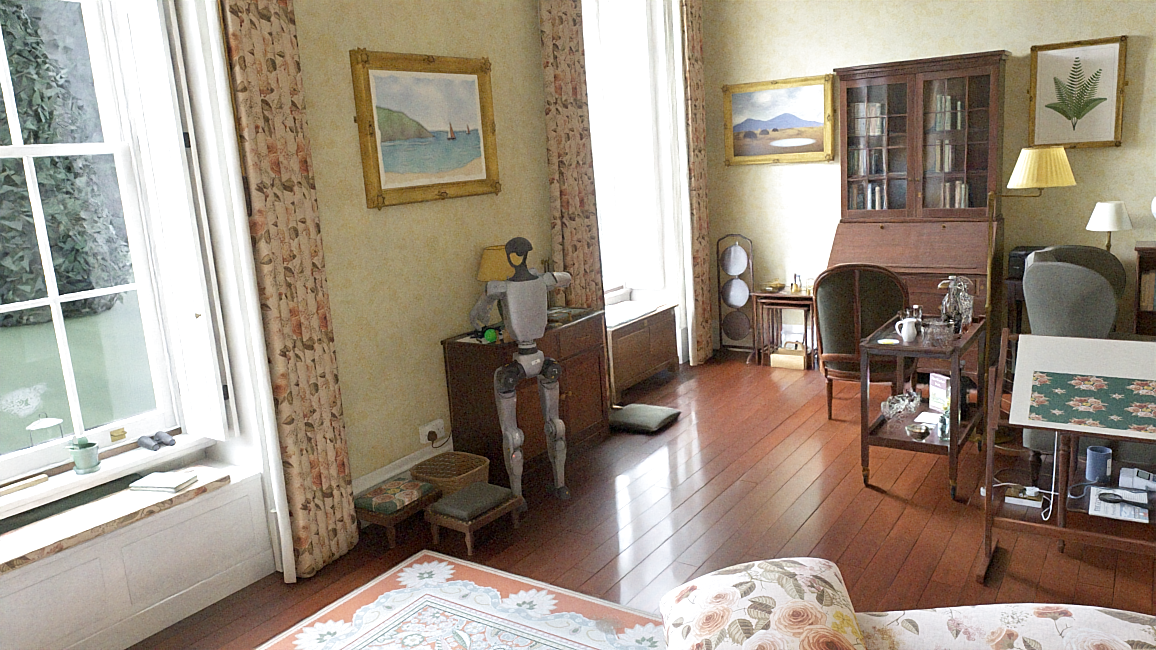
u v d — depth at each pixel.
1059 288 3.766
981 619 1.541
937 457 4.458
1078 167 5.418
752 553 3.563
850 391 5.690
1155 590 3.085
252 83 3.275
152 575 3.241
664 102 6.339
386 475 4.187
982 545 3.498
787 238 6.588
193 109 3.373
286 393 3.456
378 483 4.132
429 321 4.403
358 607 3.337
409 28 4.178
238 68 3.215
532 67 4.999
